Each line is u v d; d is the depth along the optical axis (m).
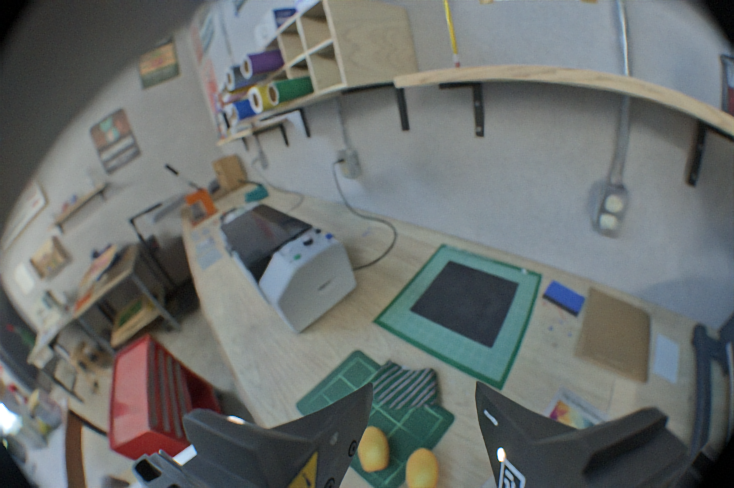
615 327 0.298
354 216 0.937
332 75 0.430
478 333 0.419
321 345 0.477
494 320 0.432
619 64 0.178
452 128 0.524
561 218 0.433
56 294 0.996
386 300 0.550
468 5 0.307
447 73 0.284
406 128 0.601
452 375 0.364
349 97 0.688
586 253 0.415
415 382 0.362
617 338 0.279
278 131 1.125
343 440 0.069
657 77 0.128
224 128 0.705
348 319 0.525
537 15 0.235
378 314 0.520
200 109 1.828
